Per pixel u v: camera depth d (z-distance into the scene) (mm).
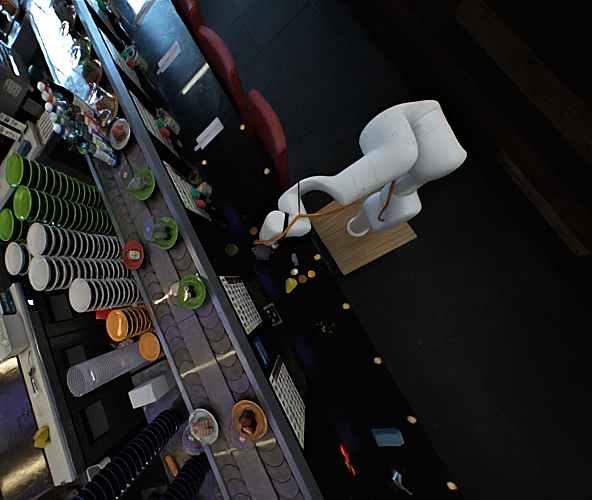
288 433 586
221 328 617
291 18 1547
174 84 1069
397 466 730
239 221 944
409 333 1308
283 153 776
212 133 988
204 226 884
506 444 1149
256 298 920
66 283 665
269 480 564
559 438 1073
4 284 1393
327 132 1468
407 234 830
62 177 751
